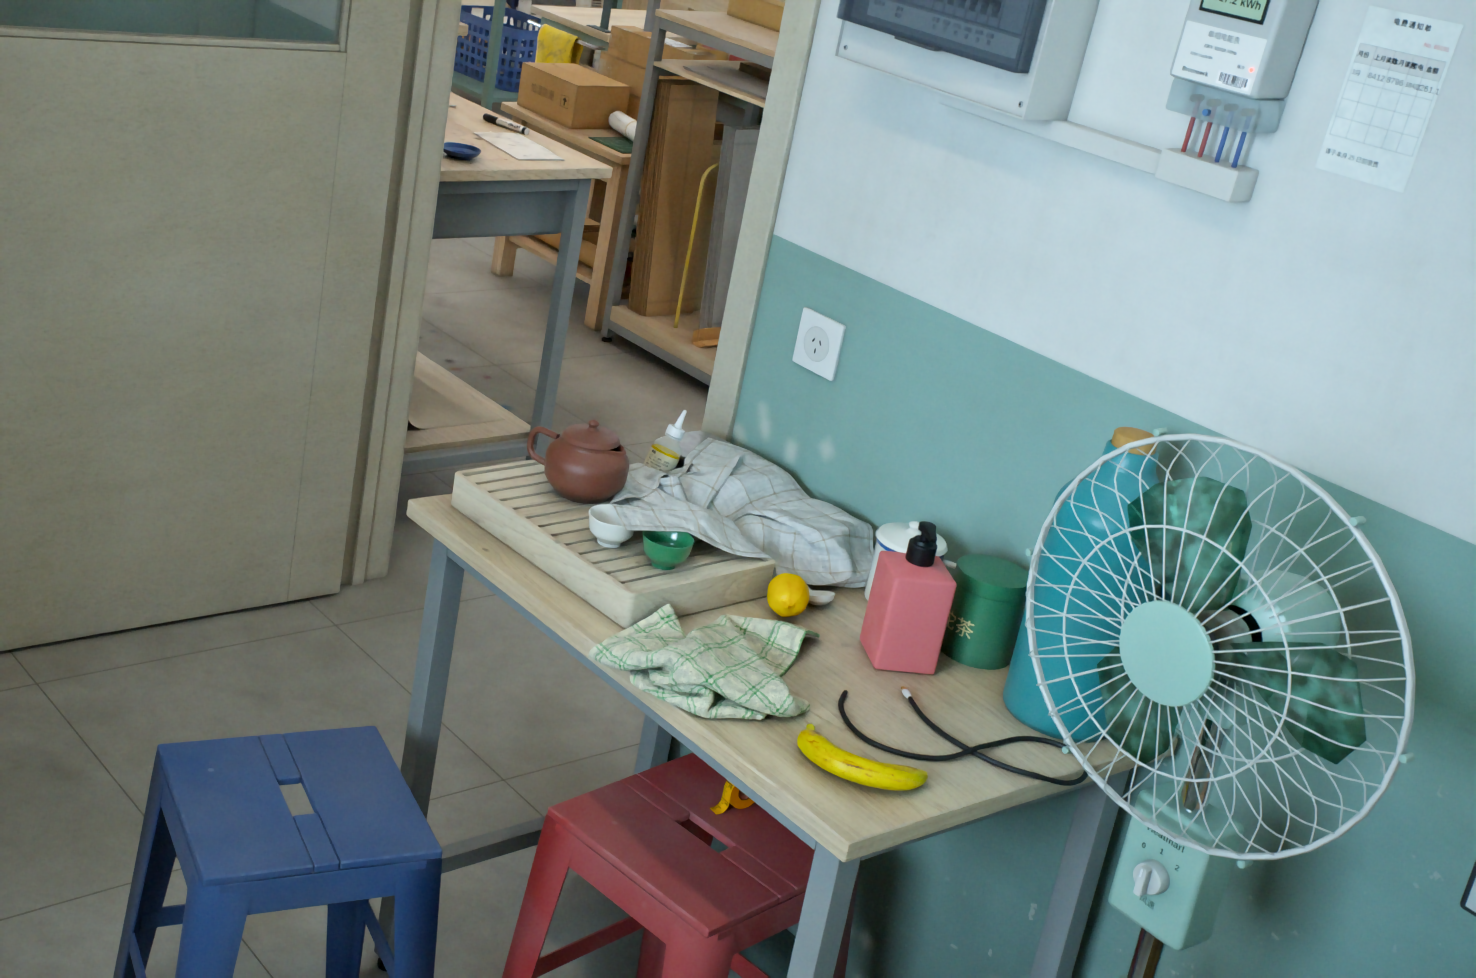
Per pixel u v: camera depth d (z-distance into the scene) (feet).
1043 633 7.045
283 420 11.684
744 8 17.540
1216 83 6.714
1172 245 7.150
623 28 19.347
